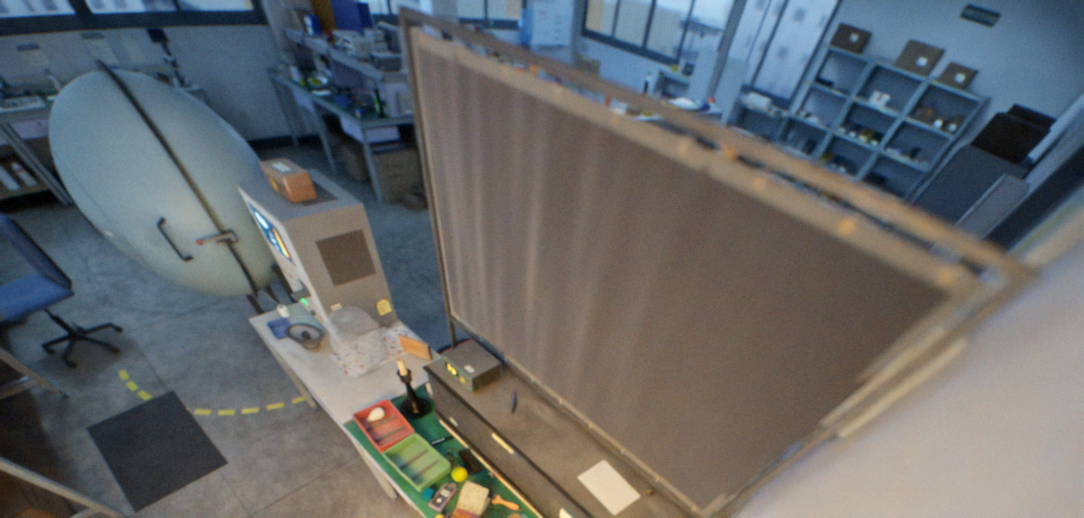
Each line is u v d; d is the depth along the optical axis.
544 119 0.747
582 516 1.211
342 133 4.449
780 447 0.826
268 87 4.353
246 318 2.970
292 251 1.482
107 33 3.293
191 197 1.571
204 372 2.619
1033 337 0.452
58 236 3.235
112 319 2.773
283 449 2.375
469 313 1.447
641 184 0.698
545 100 0.721
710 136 0.570
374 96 3.724
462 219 1.128
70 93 1.338
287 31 3.998
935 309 0.514
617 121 0.655
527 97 0.743
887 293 0.540
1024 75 3.688
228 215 1.695
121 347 2.638
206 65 3.888
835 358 0.642
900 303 0.536
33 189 3.286
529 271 1.067
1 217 1.897
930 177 4.641
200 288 1.931
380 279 1.803
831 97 4.818
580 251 0.893
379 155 3.914
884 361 0.594
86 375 2.467
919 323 0.536
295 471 2.305
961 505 0.324
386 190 4.213
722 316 0.748
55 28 3.071
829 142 5.094
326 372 1.777
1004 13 3.536
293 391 2.636
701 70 3.780
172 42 3.613
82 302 2.828
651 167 0.666
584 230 0.847
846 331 0.606
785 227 0.581
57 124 1.355
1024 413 0.348
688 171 0.628
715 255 0.683
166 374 2.564
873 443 0.664
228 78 4.072
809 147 5.079
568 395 1.306
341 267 1.631
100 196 1.469
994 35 3.663
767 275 0.643
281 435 2.429
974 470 0.347
